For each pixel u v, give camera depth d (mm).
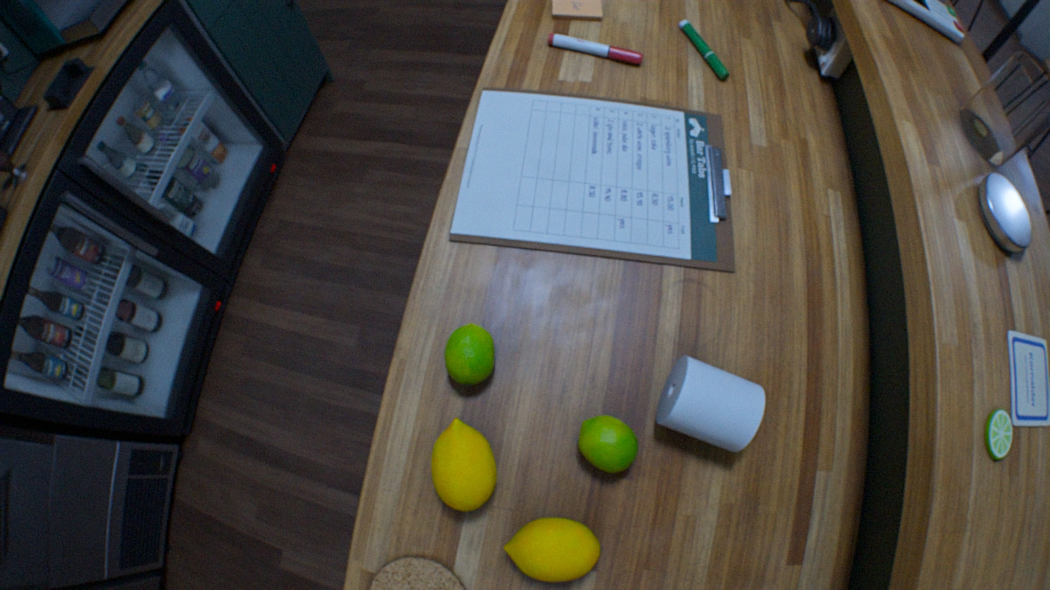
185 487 1179
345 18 1913
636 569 363
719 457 398
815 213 490
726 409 350
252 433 1257
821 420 406
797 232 481
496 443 406
